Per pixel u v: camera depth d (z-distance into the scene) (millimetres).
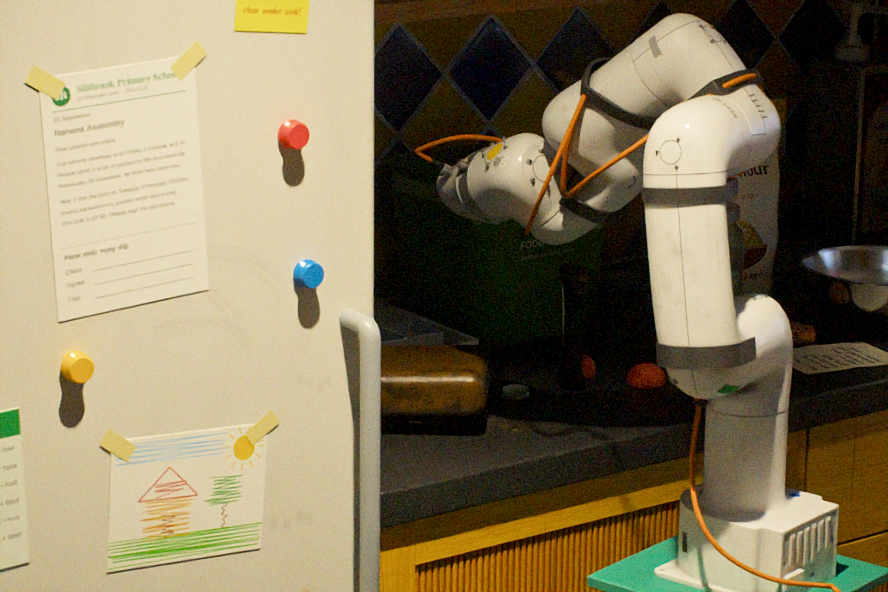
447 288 2895
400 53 3033
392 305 2971
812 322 3029
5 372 2025
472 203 2441
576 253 2927
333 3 2140
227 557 2201
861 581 2361
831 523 2348
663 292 2206
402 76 3043
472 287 2858
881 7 3310
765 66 3412
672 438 2605
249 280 2150
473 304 2864
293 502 2232
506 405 2671
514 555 2530
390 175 3065
